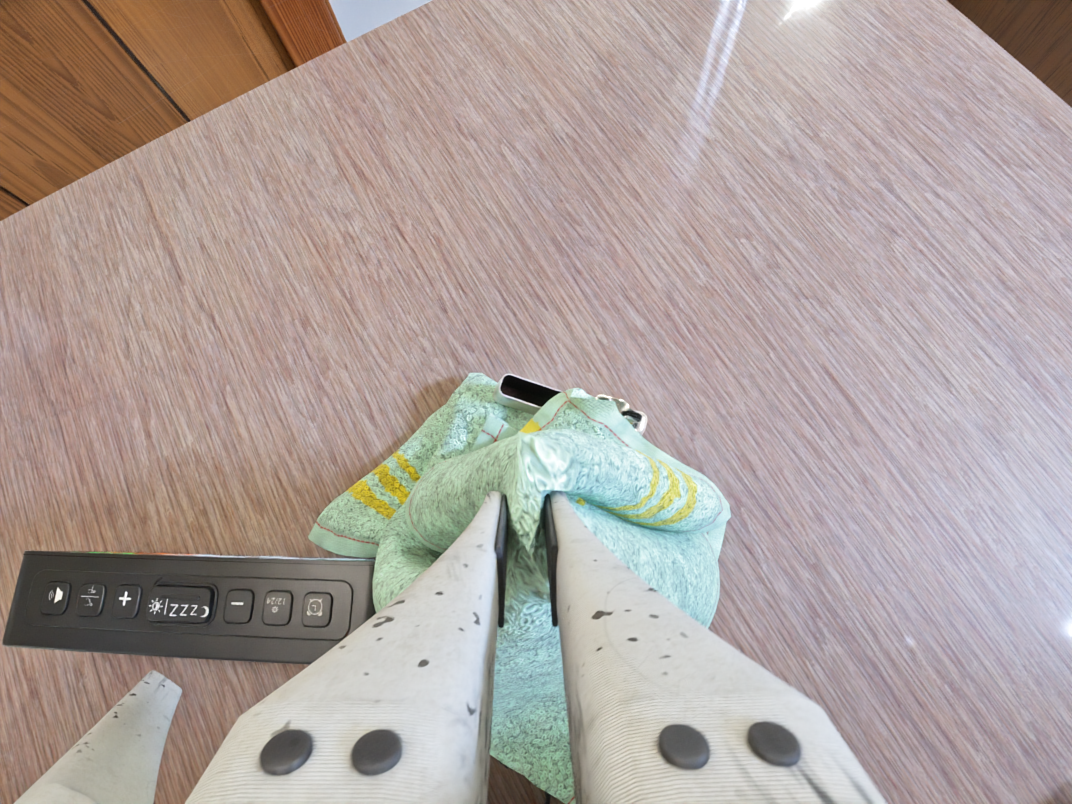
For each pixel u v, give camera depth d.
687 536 0.238
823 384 0.312
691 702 0.051
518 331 0.338
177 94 0.579
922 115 0.360
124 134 0.584
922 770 0.253
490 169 0.375
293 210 0.379
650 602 0.071
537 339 0.335
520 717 0.237
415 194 0.374
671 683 0.054
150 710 0.145
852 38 0.384
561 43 0.404
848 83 0.373
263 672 0.291
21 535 0.325
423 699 0.053
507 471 0.120
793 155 0.359
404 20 0.425
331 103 0.405
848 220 0.342
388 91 0.404
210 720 0.286
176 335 0.357
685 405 0.315
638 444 0.258
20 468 0.338
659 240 0.348
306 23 0.574
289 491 0.320
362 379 0.337
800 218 0.345
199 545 0.314
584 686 0.058
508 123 0.386
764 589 0.283
